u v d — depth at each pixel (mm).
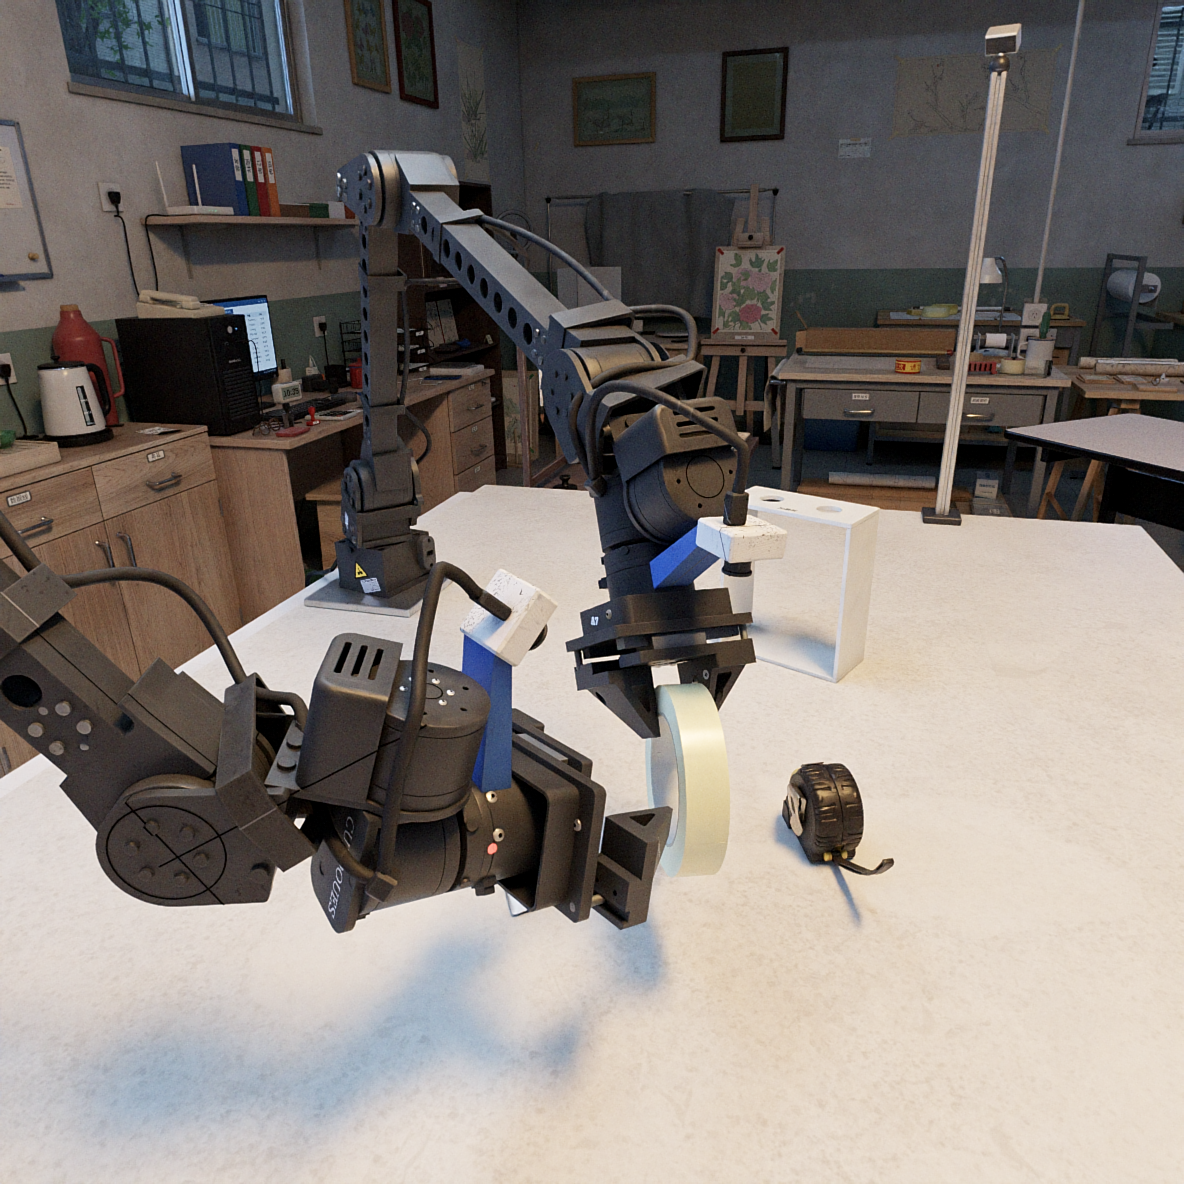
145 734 357
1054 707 874
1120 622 1060
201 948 596
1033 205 5115
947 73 5003
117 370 2693
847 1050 511
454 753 364
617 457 535
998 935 592
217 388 2673
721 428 456
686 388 589
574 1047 517
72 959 589
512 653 394
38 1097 491
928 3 4909
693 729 488
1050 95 4896
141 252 2901
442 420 3755
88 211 2689
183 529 2600
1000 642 1016
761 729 848
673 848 507
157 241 2961
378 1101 487
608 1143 461
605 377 549
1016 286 5294
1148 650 988
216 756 376
